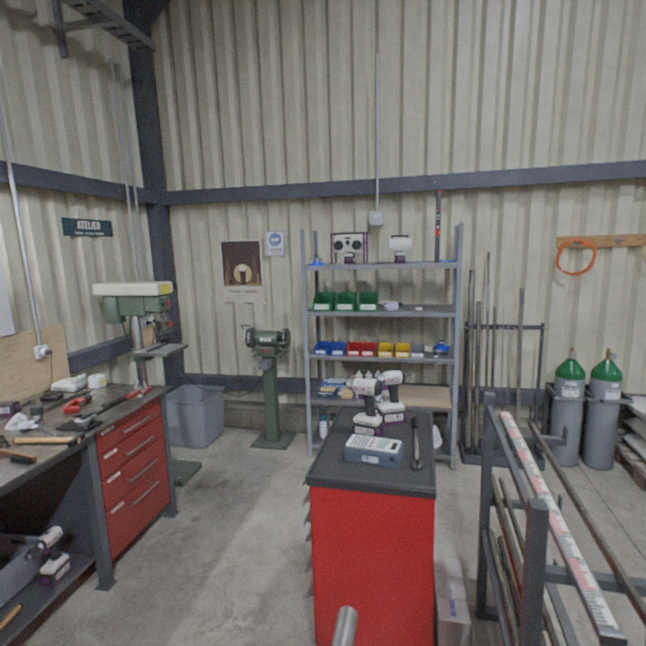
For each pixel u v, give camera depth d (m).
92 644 1.971
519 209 3.407
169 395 3.940
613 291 3.340
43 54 2.894
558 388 3.276
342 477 1.535
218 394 3.980
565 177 3.163
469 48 3.237
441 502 2.932
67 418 2.276
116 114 3.317
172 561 2.460
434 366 3.772
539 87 3.188
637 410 3.151
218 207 3.946
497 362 3.642
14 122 2.654
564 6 3.093
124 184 3.445
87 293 3.238
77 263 3.178
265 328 4.077
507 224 3.413
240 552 2.511
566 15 3.101
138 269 3.795
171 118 3.883
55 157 2.941
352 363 3.978
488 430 1.848
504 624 1.466
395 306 3.315
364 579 1.577
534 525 1.064
